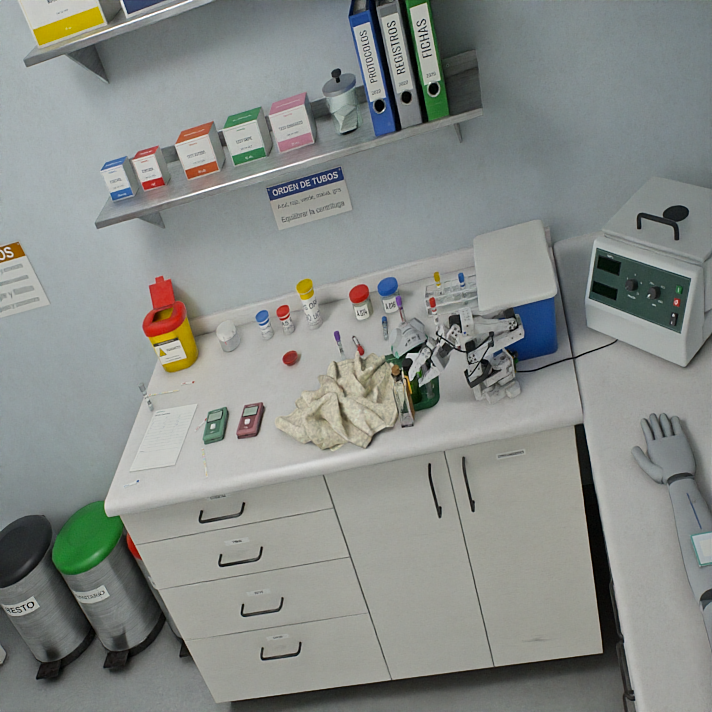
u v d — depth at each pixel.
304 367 2.298
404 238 2.374
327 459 2.005
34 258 2.525
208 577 2.317
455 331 1.846
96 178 2.365
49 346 2.697
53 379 2.769
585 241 2.291
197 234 2.429
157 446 2.254
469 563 2.193
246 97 2.199
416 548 2.181
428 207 2.316
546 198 2.270
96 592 2.842
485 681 2.501
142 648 3.008
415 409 2.023
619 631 1.729
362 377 2.125
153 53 2.161
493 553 2.164
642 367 1.880
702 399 1.757
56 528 3.152
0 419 2.885
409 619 2.332
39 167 2.363
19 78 2.231
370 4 1.884
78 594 2.861
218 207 2.377
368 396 2.105
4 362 2.750
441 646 2.381
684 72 2.063
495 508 2.080
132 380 2.740
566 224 2.305
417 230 2.357
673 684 1.353
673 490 1.572
